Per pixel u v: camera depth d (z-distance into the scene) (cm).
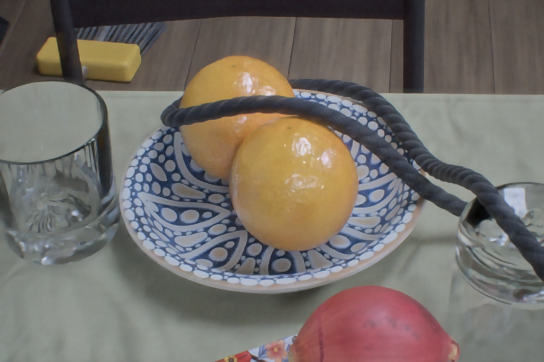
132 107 93.0
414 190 77.4
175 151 85.4
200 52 229.6
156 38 233.0
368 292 66.1
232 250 79.6
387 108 83.9
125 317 76.5
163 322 76.0
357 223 80.8
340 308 65.4
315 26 233.7
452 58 223.1
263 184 73.8
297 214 73.9
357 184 76.5
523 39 226.2
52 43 227.1
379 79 219.5
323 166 73.8
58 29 128.8
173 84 222.4
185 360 73.5
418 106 90.8
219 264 78.6
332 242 79.6
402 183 80.8
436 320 67.4
